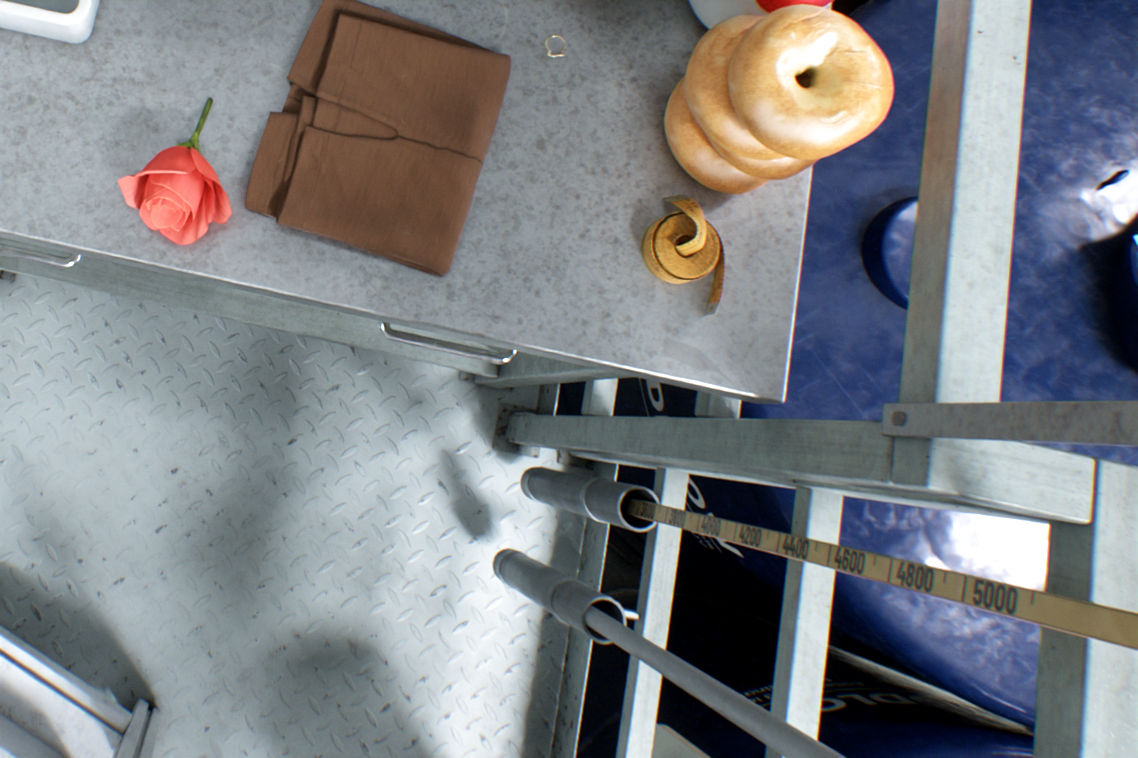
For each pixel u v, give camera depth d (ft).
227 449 5.429
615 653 11.657
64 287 5.552
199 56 2.809
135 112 2.774
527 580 4.569
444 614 5.317
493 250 2.741
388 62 2.775
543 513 5.429
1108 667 2.065
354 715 5.212
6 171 2.731
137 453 5.408
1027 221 7.744
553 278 2.733
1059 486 2.127
